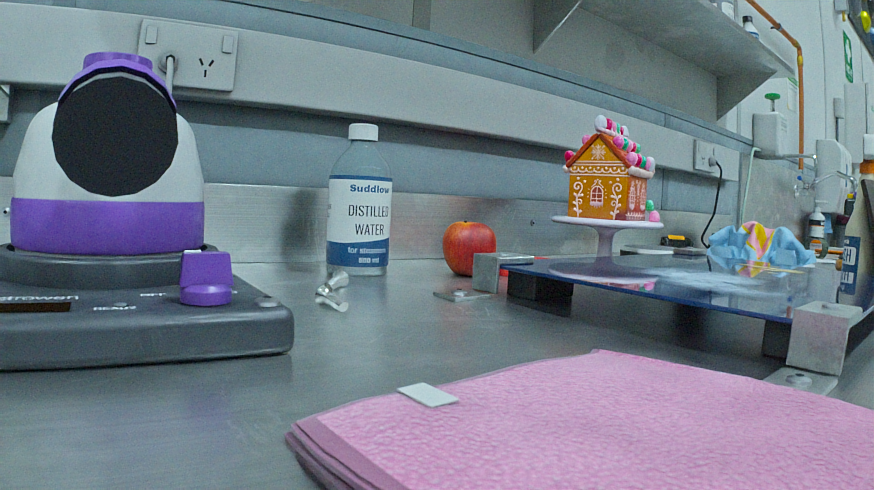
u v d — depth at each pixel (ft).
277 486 0.490
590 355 0.929
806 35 6.257
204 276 0.899
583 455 0.512
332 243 1.935
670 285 1.335
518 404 0.671
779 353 0.974
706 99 4.313
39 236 0.930
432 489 0.448
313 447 0.530
